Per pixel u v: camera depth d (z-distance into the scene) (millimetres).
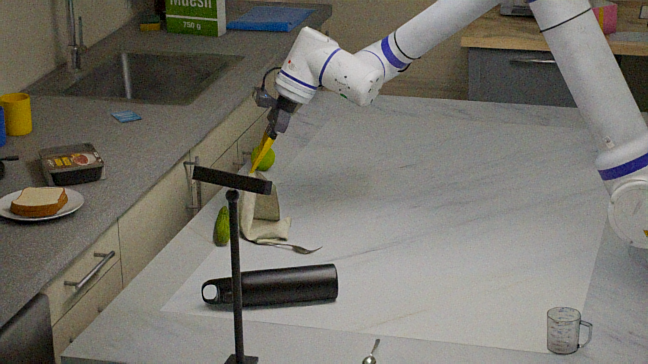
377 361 2883
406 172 3910
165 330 3029
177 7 4685
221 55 4449
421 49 3410
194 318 3081
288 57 3428
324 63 3381
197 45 4574
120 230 3431
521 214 3610
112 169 3496
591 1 4749
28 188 3282
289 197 3747
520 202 3687
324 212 3644
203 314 3097
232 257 2778
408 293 3181
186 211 3873
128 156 3584
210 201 3731
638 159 3045
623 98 3061
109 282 3389
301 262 3350
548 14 3045
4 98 3772
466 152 4056
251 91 4359
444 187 3798
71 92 4182
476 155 4031
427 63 5371
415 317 3067
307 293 3111
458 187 3796
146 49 4538
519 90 4718
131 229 3499
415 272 3287
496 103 4486
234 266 2783
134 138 3715
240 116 4272
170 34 4710
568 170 3905
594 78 3048
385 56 3447
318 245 3444
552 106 4448
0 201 3258
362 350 2929
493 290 3189
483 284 3219
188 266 3341
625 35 4644
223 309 3119
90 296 3286
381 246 3432
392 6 5328
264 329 3026
